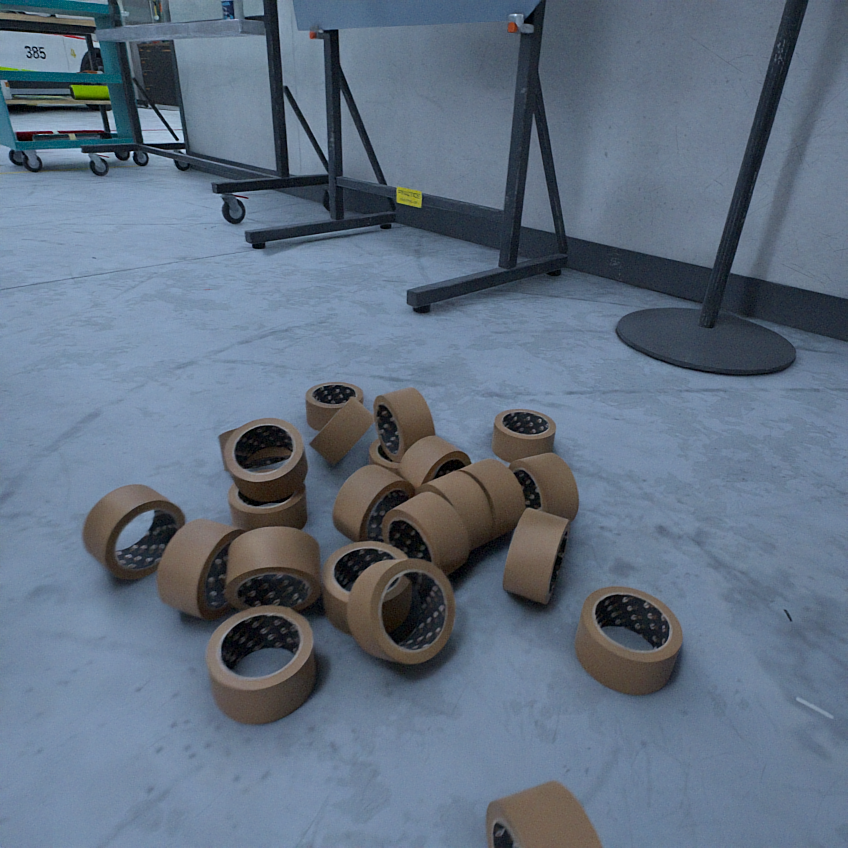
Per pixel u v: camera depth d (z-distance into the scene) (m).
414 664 0.623
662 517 0.852
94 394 1.117
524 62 1.494
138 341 1.343
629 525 0.834
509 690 0.600
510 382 1.223
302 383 1.186
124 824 0.482
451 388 1.190
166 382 1.170
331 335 1.413
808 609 0.709
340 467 0.935
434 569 0.618
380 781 0.518
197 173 3.623
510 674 0.617
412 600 0.700
